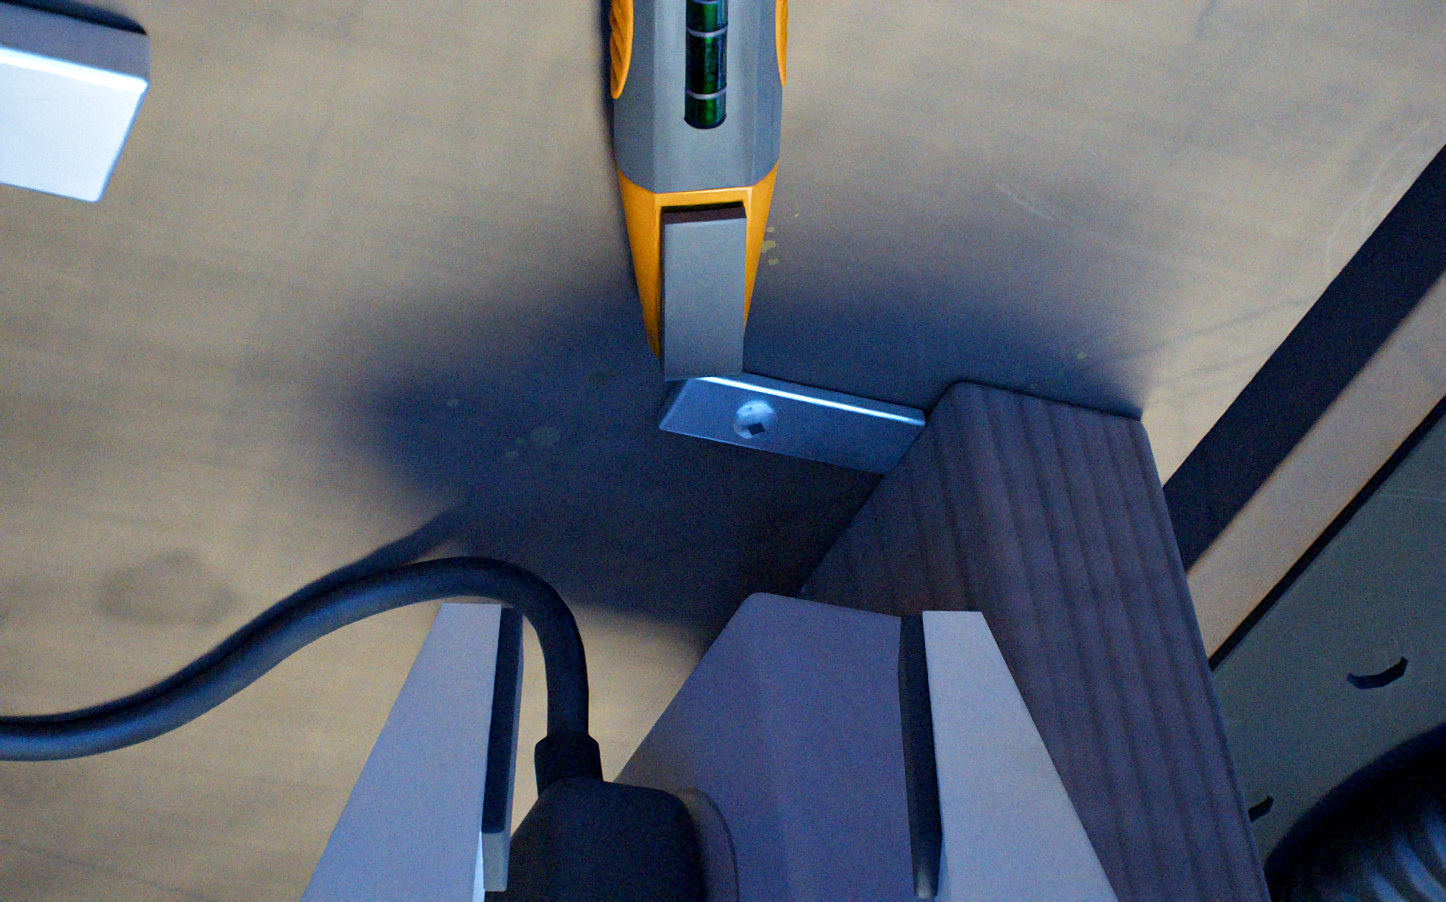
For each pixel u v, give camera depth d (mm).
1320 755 685
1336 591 637
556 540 559
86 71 442
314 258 495
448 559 547
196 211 483
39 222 481
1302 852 717
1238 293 529
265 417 523
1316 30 483
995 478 523
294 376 516
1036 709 493
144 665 572
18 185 457
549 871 479
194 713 574
